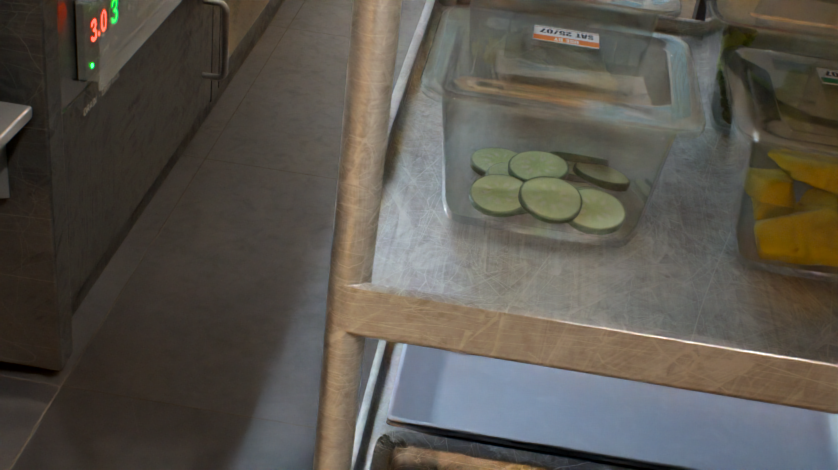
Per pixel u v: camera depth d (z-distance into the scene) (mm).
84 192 1377
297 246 1717
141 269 1621
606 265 764
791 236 770
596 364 689
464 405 1133
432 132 901
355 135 636
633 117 968
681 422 1149
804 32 2771
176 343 1490
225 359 1474
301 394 1432
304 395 1431
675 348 678
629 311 721
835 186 823
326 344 712
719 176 893
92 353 1454
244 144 1969
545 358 691
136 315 1530
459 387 1156
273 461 1327
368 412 1101
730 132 964
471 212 802
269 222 1765
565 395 1164
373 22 602
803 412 1185
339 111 2119
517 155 838
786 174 828
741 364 678
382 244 754
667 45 1119
